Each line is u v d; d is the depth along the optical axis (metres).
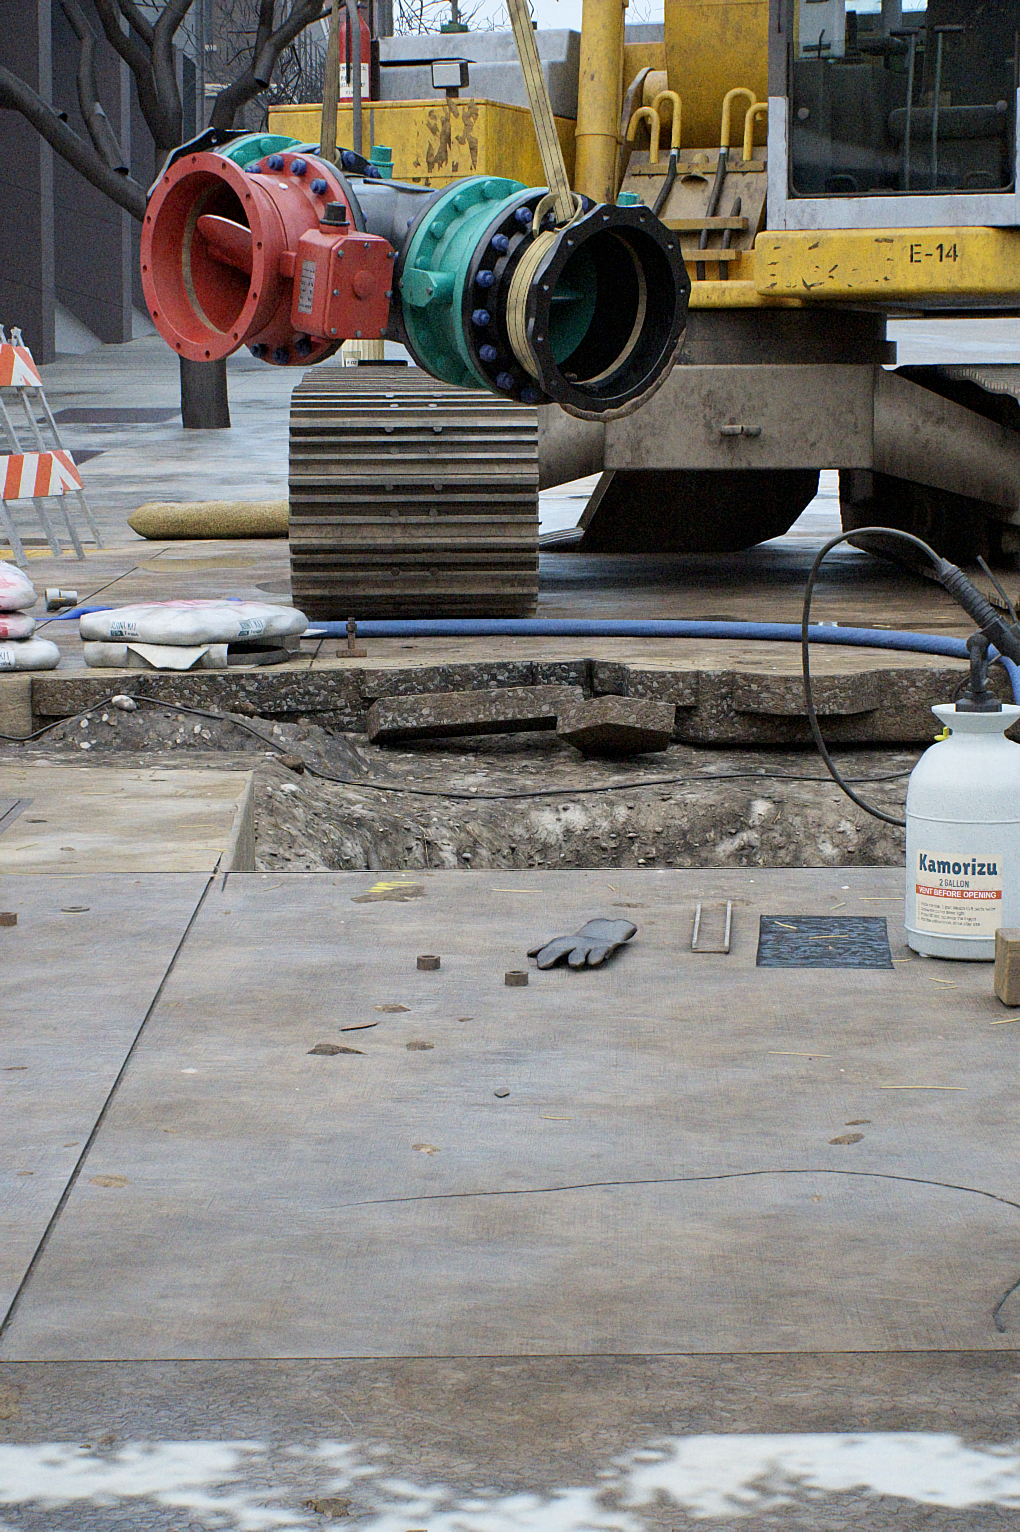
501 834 7.790
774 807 8.010
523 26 8.378
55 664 8.722
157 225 8.658
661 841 7.954
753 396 11.370
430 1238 2.938
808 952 4.384
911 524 14.446
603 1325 2.666
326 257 8.252
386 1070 3.652
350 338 8.346
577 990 4.123
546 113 8.341
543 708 8.553
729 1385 2.505
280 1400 2.474
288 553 14.489
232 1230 2.969
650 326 8.531
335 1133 3.349
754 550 14.538
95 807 5.913
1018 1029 3.863
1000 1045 3.771
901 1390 2.491
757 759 8.547
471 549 9.853
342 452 9.826
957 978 4.192
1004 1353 2.584
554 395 8.262
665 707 8.291
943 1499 2.246
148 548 14.981
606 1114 3.429
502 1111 3.445
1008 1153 3.248
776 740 8.627
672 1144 3.293
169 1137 3.335
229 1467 2.319
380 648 9.364
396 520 9.792
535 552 9.865
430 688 8.762
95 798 6.040
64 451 14.771
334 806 7.477
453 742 8.761
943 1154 3.245
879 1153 3.250
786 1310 2.706
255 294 8.354
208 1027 3.900
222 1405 2.463
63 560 14.020
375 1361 2.571
